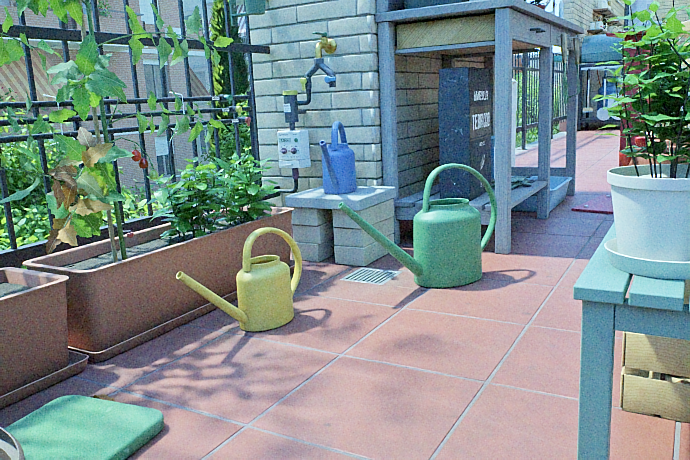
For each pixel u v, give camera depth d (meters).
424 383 1.193
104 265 1.505
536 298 1.649
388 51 2.172
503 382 1.181
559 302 1.609
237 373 1.279
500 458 0.936
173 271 1.552
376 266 2.041
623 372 1.050
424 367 1.263
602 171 4.068
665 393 1.015
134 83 1.830
